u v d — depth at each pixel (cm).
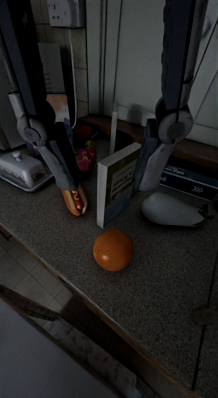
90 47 52.2
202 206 41.2
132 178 31.3
